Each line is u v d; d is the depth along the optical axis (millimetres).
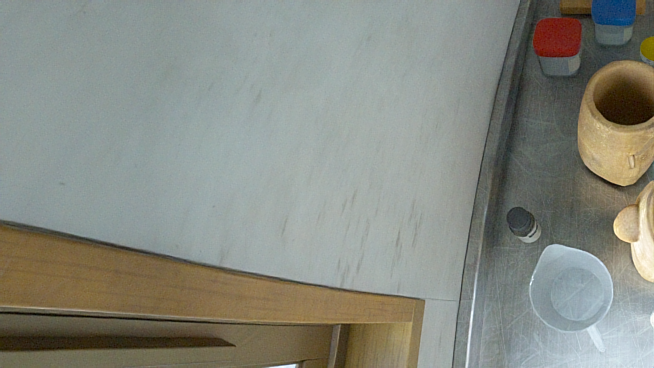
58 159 55
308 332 241
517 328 477
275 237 158
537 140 617
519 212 465
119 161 76
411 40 310
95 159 67
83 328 79
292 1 161
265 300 139
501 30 599
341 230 220
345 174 227
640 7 740
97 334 85
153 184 89
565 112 643
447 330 400
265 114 152
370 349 286
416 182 338
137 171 83
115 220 73
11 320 54
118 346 86
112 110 72
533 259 525
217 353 139
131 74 78
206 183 115
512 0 650
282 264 162
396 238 298
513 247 533
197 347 127
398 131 300
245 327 177
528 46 717
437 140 384
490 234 523
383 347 288
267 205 154
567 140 617
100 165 69
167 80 94
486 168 534
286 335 215
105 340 85
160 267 86
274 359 198
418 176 342
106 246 67
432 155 373
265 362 189
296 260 174
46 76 51
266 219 153
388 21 267
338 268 214
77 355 68
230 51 125
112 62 71
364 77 244
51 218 53
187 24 99
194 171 109
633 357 458
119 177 76
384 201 279
